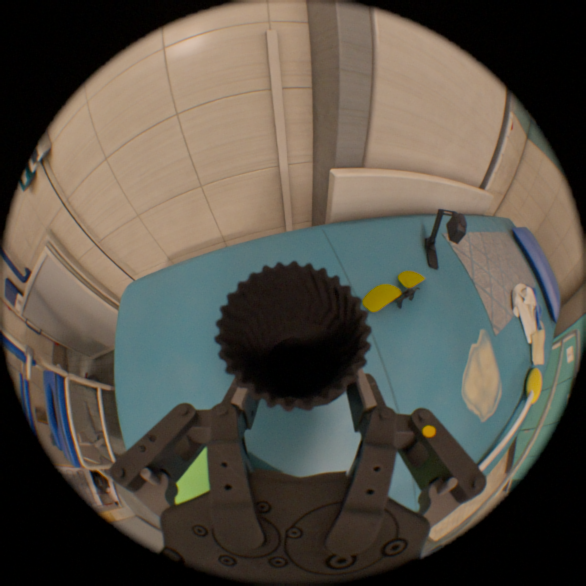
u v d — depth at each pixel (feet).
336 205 1.083
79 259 1.040
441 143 0.775
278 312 0.316
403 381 0.661
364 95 0.513
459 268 0.938
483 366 0.599
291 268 0.229
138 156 0.721
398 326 0.789
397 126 0.714
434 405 0.574
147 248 1.461
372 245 1.038
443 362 0.670
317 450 0.549
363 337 0.186
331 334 0.363
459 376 0.615
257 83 0.596
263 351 0.370
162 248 1.545
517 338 0.601
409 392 0.631
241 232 1.736
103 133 0.357
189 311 0.880
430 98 0.437
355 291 0.893
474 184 1.136
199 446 0.191
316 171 1.254
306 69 0.533
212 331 0.824
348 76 0.409
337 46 0.229
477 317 0.754
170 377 0.707
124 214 1.042
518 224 1.559
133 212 1.080
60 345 2.031
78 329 1.521
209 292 0.930
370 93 0.497
